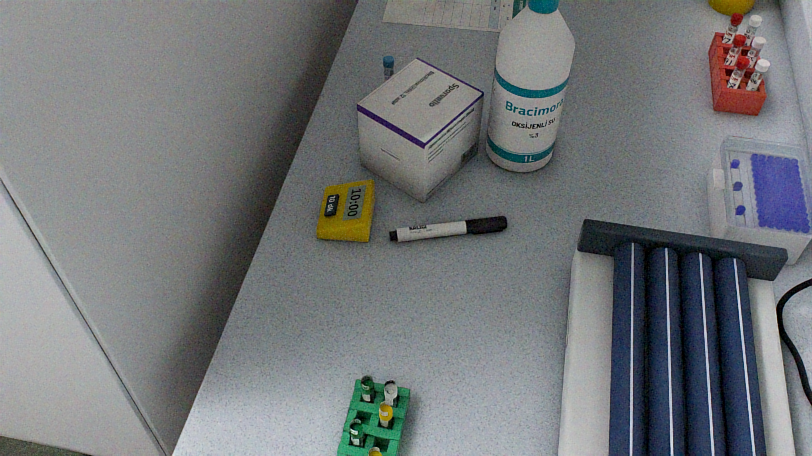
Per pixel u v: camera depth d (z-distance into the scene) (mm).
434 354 769
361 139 902
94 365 674
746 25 1123
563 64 810
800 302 810
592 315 746
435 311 802
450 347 774
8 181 492
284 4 964
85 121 567
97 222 606
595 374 704
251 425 720
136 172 656
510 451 704
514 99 844
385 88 879
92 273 611
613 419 648
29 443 1650
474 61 1069
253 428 718
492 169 934
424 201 898
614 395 662
